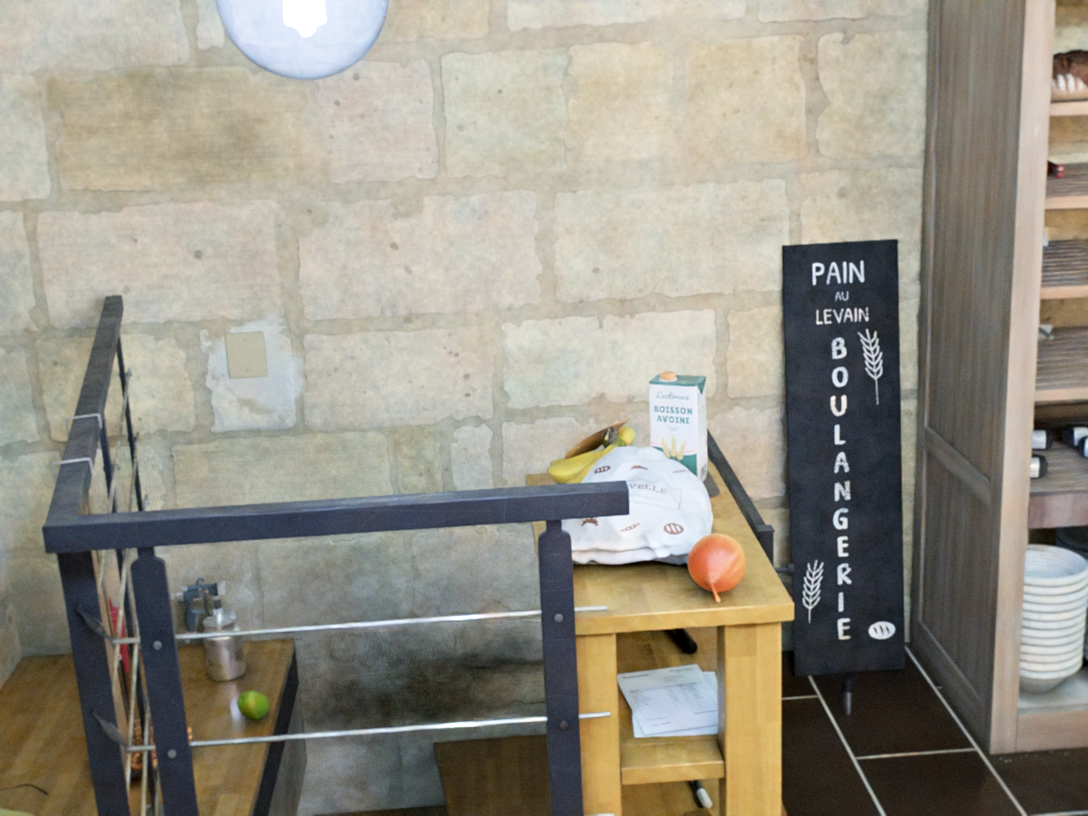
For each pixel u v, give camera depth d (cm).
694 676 236.2
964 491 338.4
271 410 359.7
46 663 369.0
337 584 374.3
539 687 386.0
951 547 350.3
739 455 370.8
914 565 378.8
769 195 352.4
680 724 220.6
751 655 204.7
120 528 186.6
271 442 362.0
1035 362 303.1
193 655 369.5
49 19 329.7
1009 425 306.7
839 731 343.3
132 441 347.2
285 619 376.0
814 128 348.7
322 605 375.7
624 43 339.9
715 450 325.8
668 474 222.1
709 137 347.0
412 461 365.7
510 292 355.2
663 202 351.1
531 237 351.6
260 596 374.4
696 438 247.7
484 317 356.6
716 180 350.7
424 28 335.8
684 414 247.2
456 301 355.0
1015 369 303.2
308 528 188.2
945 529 354.1
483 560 374.8
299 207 345.8
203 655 369.2
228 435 361.4
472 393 361.7
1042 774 320.1
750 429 369.0
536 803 354.7
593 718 206.0
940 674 362.4
